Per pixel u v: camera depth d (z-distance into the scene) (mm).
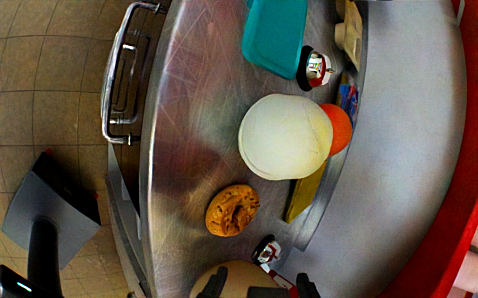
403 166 373
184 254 224
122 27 166
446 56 218
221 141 207
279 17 193
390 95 395
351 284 440
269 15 181
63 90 610
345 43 312
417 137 339
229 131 210
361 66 436
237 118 212
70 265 770
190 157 185
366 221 447
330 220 539
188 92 160
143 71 192
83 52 618
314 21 261
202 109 177
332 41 331
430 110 300
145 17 246
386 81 399
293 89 274
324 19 284
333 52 347
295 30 222
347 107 388
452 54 196
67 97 639
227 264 258
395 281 301
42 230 398
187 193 197
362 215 459
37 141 558
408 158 362
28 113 481
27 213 381
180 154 176
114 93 463
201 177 203
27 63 388
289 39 219
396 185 386
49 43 449
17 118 429
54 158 657
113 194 692
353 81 462
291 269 634
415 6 245
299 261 612
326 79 260
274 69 216
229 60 178
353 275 443
